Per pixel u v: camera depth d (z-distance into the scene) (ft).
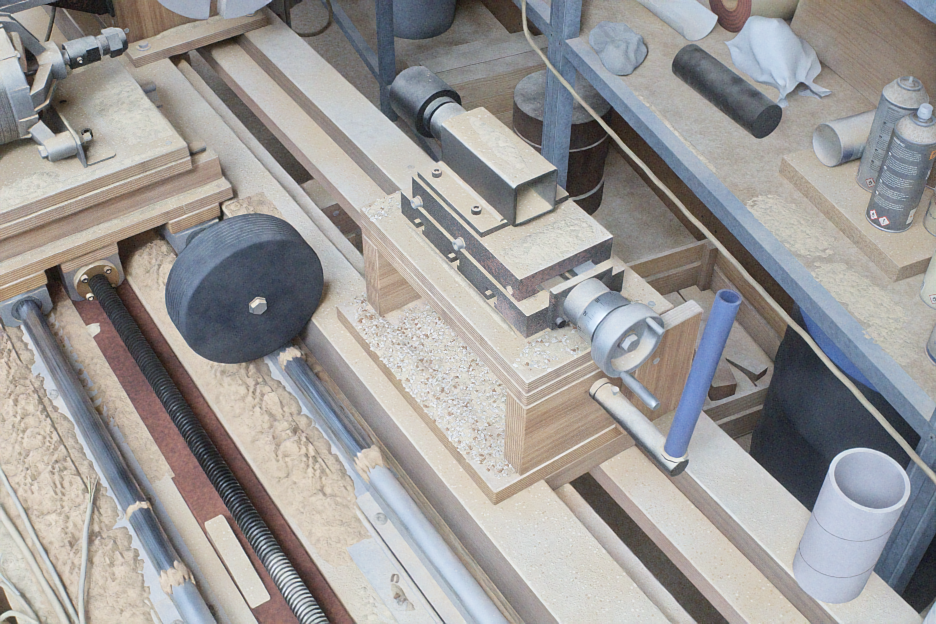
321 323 4.108
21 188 4.075
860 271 4.851
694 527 3.613
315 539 3.699
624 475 3.762
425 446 3.700
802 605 3.370
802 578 3.299
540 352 3.275
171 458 3.945
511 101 8.993
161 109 4.929
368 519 3.750
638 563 3.514
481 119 3.459
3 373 4.160
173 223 4.476
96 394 4.123
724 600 3.438
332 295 4.216
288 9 6.047
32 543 3.645
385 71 9.577
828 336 4.689
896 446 4.885
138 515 3.587
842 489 3.225
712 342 2.909
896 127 4.632
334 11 10.585
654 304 3.425
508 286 3.309
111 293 4.363
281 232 3.826
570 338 3.310
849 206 5.020
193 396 4.155
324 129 5.169
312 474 3.833
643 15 6.418
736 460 3.667
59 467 3.826
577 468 3.702
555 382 3.285
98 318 4.446
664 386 3.572
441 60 8.874
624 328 3.080
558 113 6.566
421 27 10.115
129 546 3.644
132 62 5.348
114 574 3.559
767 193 5.239
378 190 4.859
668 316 3.391
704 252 7.594
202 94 5.389
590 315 3.181
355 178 4.919
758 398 6.664
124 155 4.241
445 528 3.732
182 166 4.337
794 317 5.239
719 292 2.855
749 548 3.499
